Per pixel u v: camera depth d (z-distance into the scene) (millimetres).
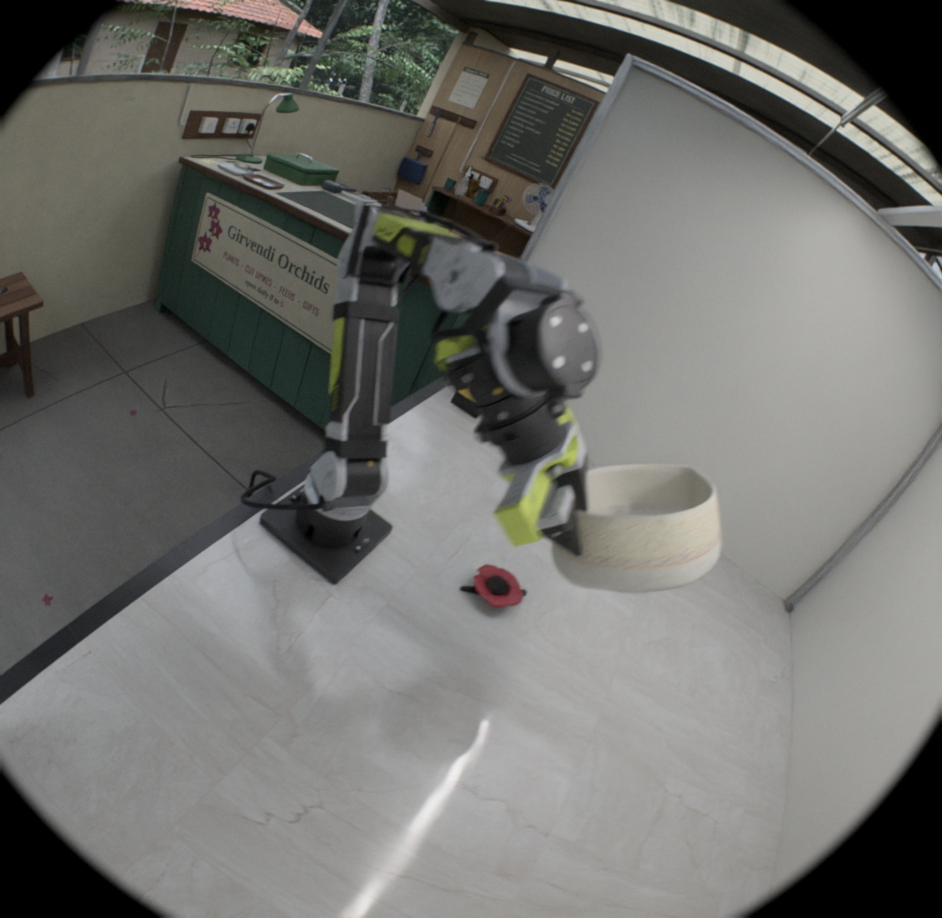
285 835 366
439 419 1044
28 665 357
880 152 1599
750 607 971
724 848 473
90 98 1257
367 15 14821
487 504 899
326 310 1854
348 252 569
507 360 350
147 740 378
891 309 695
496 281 342
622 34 2180
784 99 1873
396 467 879
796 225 743
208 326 2222
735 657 824
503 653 665
